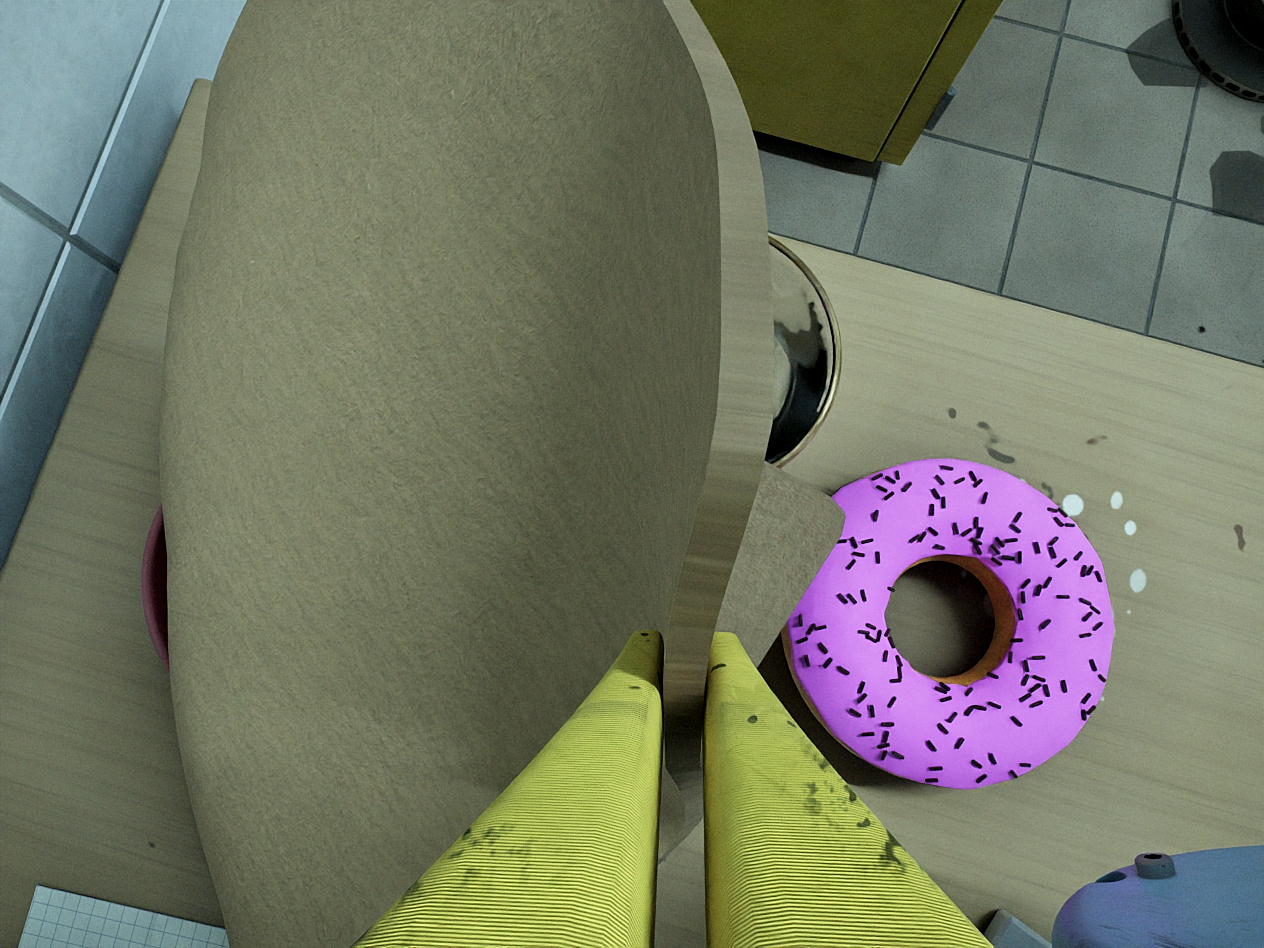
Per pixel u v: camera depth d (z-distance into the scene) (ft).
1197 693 1.072
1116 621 1.085
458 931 0.185
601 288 0.408
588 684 0.453
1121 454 1.116
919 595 1.091
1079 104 4.366
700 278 0.296
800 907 0.193
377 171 0.542
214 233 0.652
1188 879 0.607
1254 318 4.201
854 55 3.473
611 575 0.436
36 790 1.059
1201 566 1.095
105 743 1.067
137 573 1.097
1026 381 1.130
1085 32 4.424
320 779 0.541
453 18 0.514
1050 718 0.959
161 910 1.039
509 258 0.467
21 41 0.993
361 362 0.536
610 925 0.191
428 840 0.505
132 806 1.056
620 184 0.393
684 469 0.292
